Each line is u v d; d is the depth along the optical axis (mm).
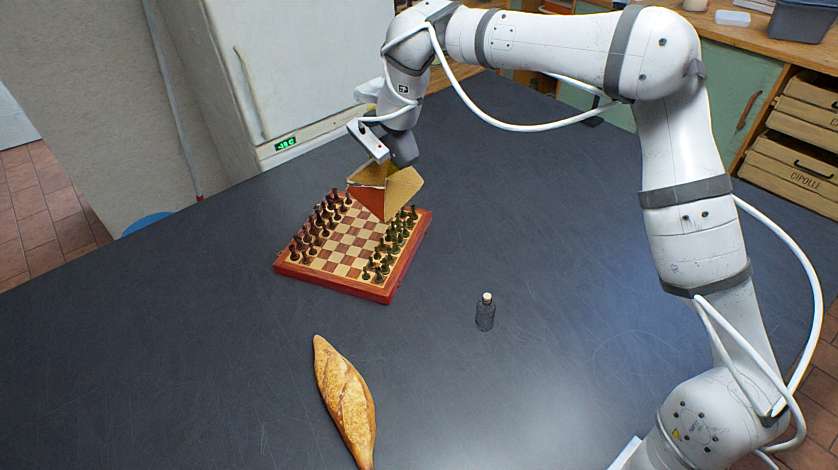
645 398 857
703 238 482
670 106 522
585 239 1153
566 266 1092
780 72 1695
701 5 1862
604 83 491
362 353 944
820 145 1688
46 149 2923
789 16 1623
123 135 1856
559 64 518
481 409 853
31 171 2757
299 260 1093
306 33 1396
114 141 1847
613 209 1228
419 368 916
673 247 500
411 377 903
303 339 972
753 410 497
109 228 2022
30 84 1581
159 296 1066
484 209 1244
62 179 2690
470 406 857
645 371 896
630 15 460
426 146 1465
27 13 1479
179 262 1141
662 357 916
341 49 1501
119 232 2061
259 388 896
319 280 1057
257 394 887
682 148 508
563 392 871
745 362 528
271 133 1505
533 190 1294
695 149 502
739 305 496
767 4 1844
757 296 1013
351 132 809
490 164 1387
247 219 1246
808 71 1747
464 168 1377
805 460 1479
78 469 798
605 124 1524
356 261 1085
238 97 1375
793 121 1713
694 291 491
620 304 1010
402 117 767
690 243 488
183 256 1155
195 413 864
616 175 1331
